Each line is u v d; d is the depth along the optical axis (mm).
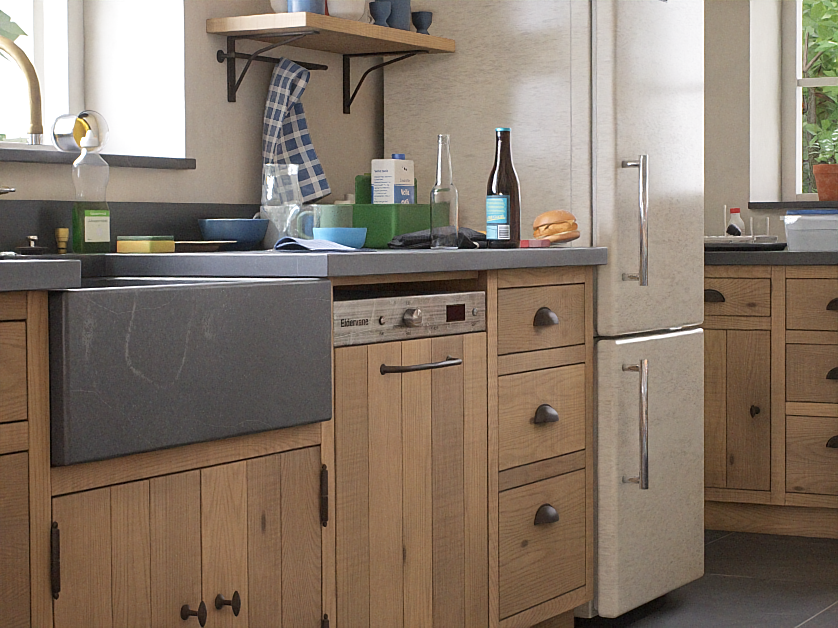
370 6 4181
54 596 2622
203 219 3803
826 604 4745
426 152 4525
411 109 4540
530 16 4380
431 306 3609
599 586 4355
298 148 4124
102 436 2677
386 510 3461
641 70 4426
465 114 4471
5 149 3377
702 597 4846
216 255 3308
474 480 3776
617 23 4293
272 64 4198
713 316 5863
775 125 6571
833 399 5691
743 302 5815
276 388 3076
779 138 6613
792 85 6604
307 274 3220
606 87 4296
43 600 2611
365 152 4566
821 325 5700
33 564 2591
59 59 3988
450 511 3686
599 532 4349
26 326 2574
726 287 5839
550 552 4105
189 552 2916
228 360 2953
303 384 3149
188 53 3916
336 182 4448
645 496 4486
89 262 3382
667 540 4618
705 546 5631
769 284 5773
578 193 4340
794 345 5743
